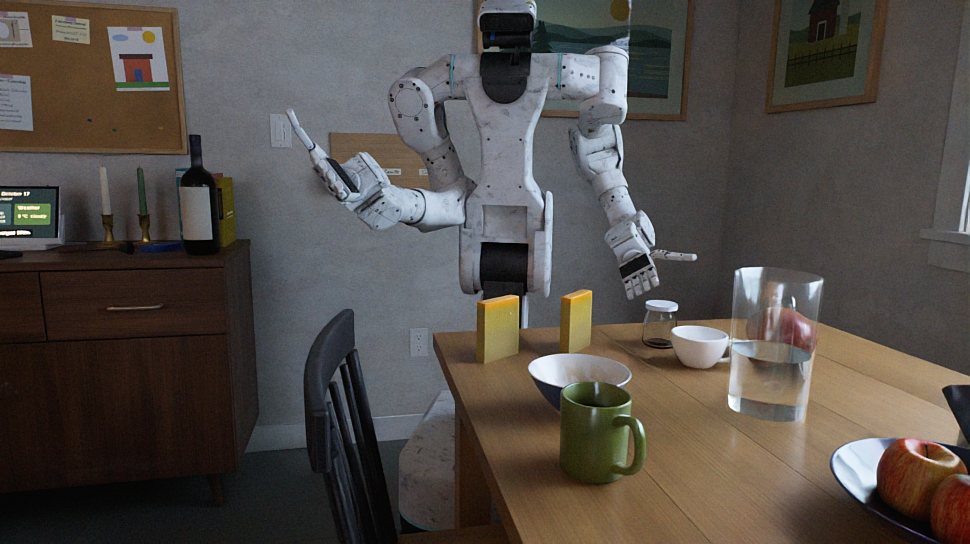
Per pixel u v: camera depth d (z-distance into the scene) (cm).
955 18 154.2
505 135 135.8
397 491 202.5
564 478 69.4
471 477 122.7
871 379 103.1
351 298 226.4
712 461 73.9
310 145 104.0
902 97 169.7
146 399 174.7
